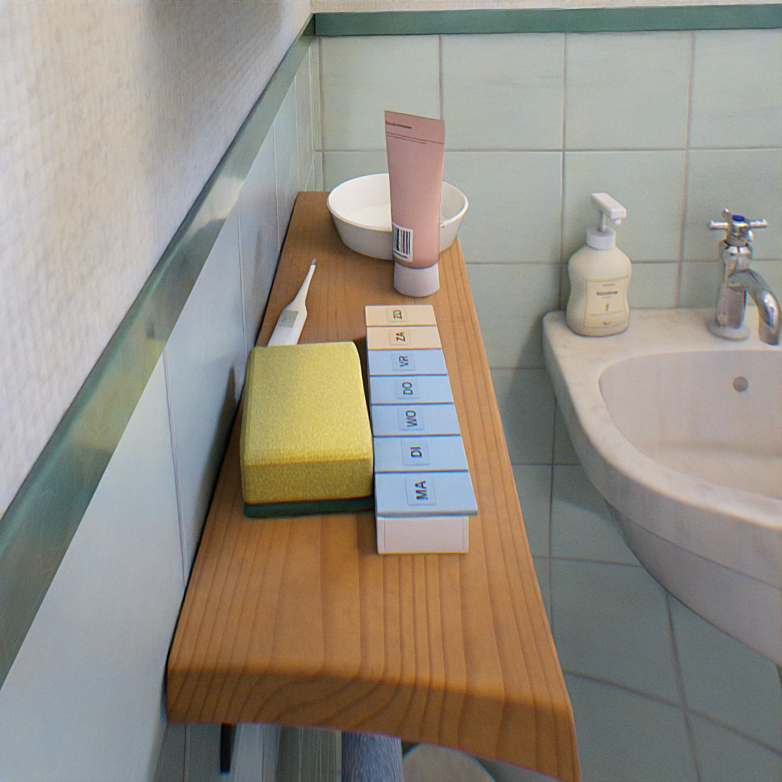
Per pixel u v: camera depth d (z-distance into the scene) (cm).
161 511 27.4
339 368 39.2
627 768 102.0
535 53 88.9
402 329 44.7
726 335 84.0
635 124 89.3
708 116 88.4
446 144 91.5
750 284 78.8
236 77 43.8
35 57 18.5
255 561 31.1
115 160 23.9
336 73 91.2
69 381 19.9
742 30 86.6
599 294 85.7
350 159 92.7
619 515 70.7
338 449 33.2
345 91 91.5
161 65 29.0
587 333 86.4
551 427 96.2
